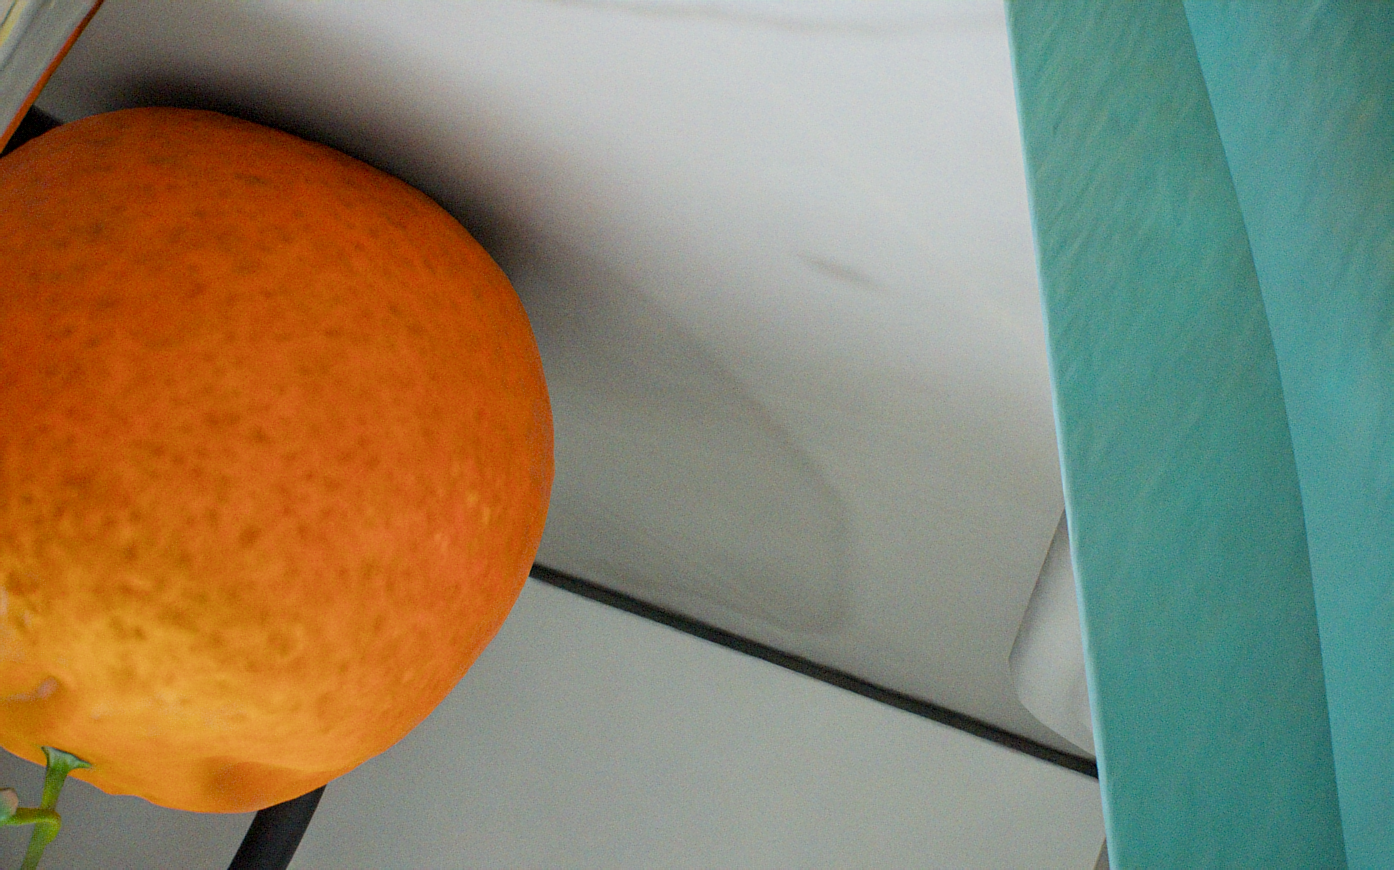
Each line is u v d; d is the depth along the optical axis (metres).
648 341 0.411
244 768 0.383
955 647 0.479
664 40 0.334
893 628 0.481
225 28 0.368
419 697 0.382
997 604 0.455
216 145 0.376
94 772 0.386
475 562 0.377
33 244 0.369
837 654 0.502
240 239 0.367
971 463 0.411
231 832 0.501
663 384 0.423
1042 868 0.501
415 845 0.500
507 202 0.386
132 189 0.370
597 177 0.370
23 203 0.373
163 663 0.363
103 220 0.368
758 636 0.507
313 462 0.363
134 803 0.501
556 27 0.339
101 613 0.361
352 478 0.365
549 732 0.505
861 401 0.404
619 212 0.377
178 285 0.364
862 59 0.323
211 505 0.361
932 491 0.424
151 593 0.361
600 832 0.501
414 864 0.500
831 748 0.505
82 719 0.368
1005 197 0.339
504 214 0.390
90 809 0.501
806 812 0.502
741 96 0.339
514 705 0.506
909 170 0.341
